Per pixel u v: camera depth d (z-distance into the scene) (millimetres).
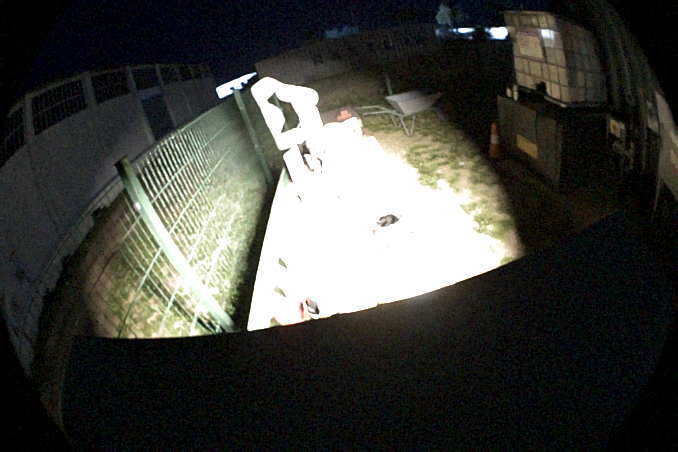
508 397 105
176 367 177
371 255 1071
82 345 211
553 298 141
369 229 1184
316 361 165
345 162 1268
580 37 1336
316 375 156
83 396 136
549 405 86
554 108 2148
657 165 1070
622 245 135
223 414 139
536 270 165
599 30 1123
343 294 753
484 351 135
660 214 1021
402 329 168
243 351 183
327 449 112
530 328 133
